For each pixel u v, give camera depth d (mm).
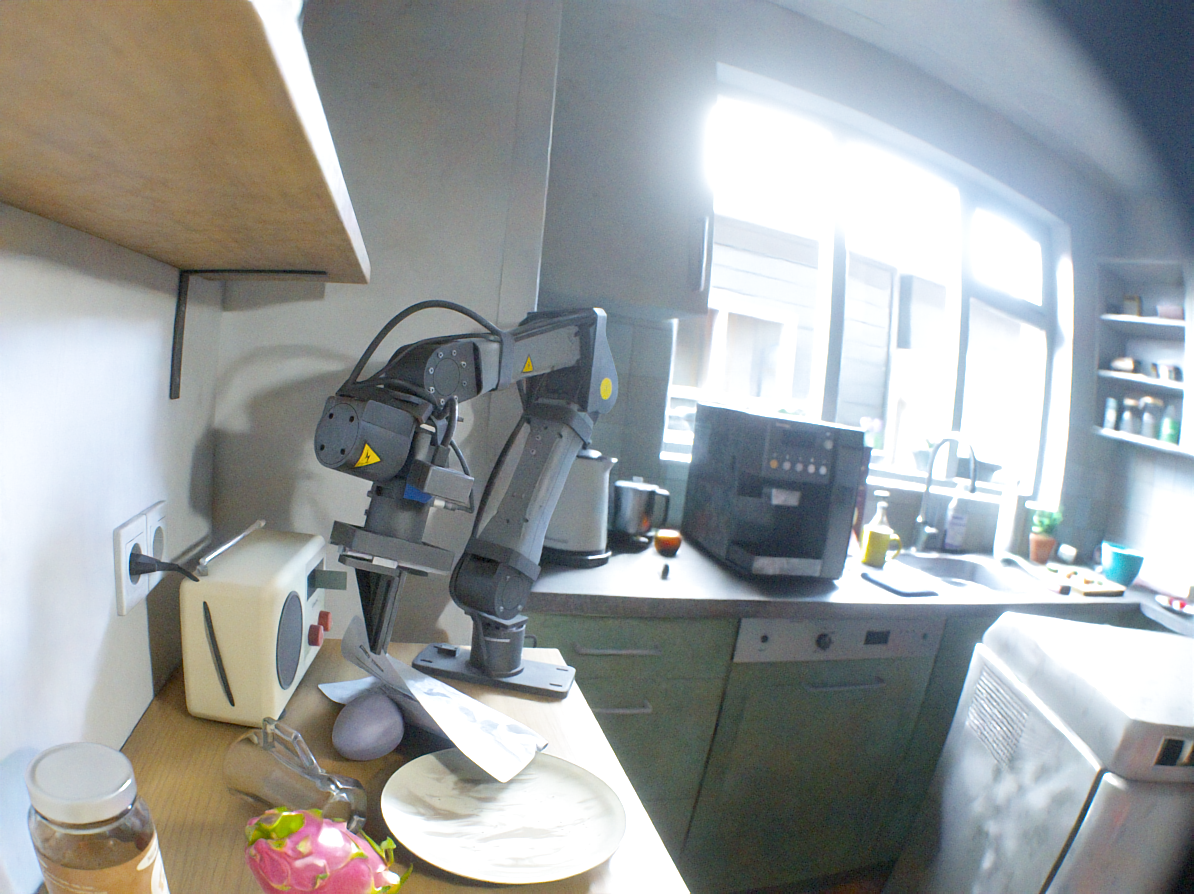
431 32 812
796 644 1372
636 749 1380
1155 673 753
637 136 1334
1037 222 1936
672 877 489
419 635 1014
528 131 866
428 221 883
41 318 385
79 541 493
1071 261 1867
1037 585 1604
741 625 1343
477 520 825
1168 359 1698
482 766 581
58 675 452
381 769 619
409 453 647
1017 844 824
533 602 1236
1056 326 2022
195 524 853
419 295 905
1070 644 908
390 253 887
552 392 849
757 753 1426
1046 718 848
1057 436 2074
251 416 915
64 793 310
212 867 447
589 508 1403
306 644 766
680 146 1348
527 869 482
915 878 1178
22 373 371
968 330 2001
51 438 428
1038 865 736
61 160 239
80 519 493
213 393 886
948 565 1884
